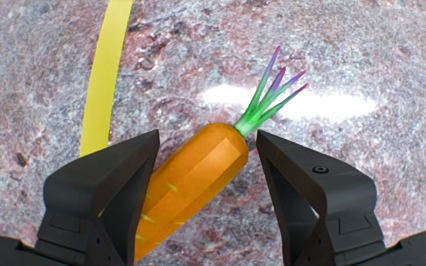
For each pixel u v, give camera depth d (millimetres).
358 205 71
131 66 166
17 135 156
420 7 182
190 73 165
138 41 169
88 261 59
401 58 170
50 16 174
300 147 112
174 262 144
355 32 173
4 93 162
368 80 166
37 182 150
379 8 178
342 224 69
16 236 141
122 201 109
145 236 121
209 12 173
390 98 164
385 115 162
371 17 176
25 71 165
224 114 161
